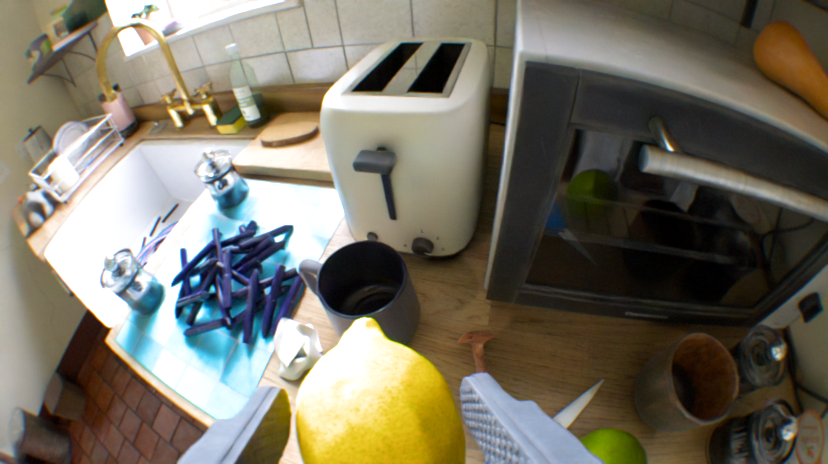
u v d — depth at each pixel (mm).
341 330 250
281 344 286
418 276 358
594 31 182
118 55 650
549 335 298
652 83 129
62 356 882
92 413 841
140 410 923
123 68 692
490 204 430
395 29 516
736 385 160
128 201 709
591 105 139
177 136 686
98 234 609
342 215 430
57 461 523
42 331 776
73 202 547
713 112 114
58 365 841
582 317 307
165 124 754
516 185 191
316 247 394
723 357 185
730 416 196
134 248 731
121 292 279
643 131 139
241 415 78
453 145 253
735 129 114
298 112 671
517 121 159
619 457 155
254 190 484
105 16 528
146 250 688
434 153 256
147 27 454
